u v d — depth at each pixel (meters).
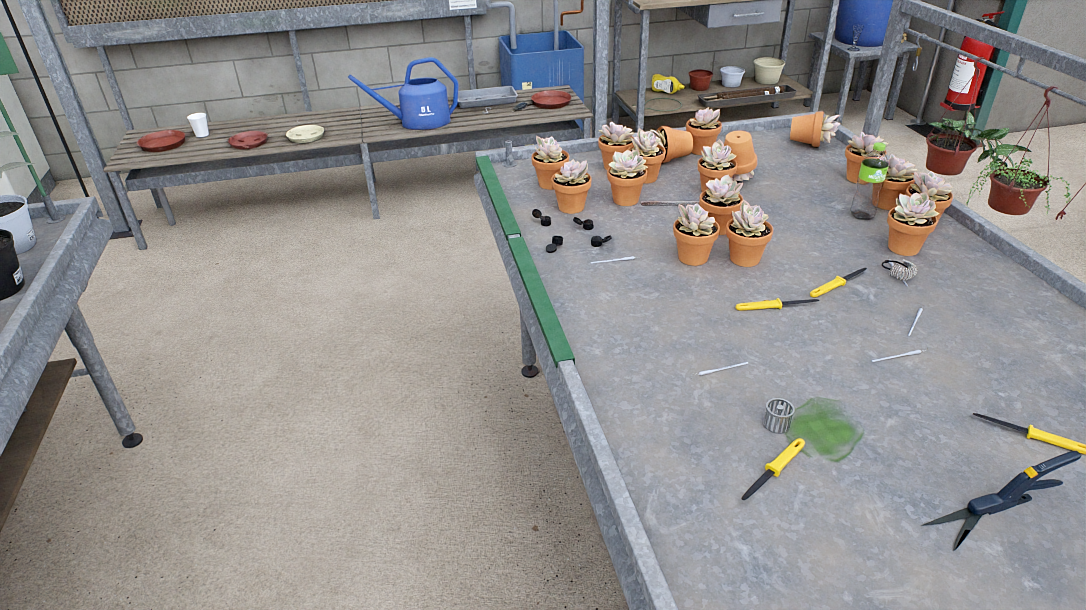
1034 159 3.900
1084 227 3.304
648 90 4.272
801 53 4.581
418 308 2.903
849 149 2.115
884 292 1.671
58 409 2.468
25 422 1.945
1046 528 1.138
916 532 1.138
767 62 4.383
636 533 1.108
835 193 2.077
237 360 2.661
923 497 1.193
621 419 1.355
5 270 1.703
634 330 1.576
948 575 1.075
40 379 2.088
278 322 2.847
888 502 1.186
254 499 2.133
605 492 1.206
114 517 2.091
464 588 1.880
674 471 1.250
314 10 3.658
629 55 4.322
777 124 2.467
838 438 1.303
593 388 1.427
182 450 2.300
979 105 3.935
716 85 4.316
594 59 3.572
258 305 2.945
